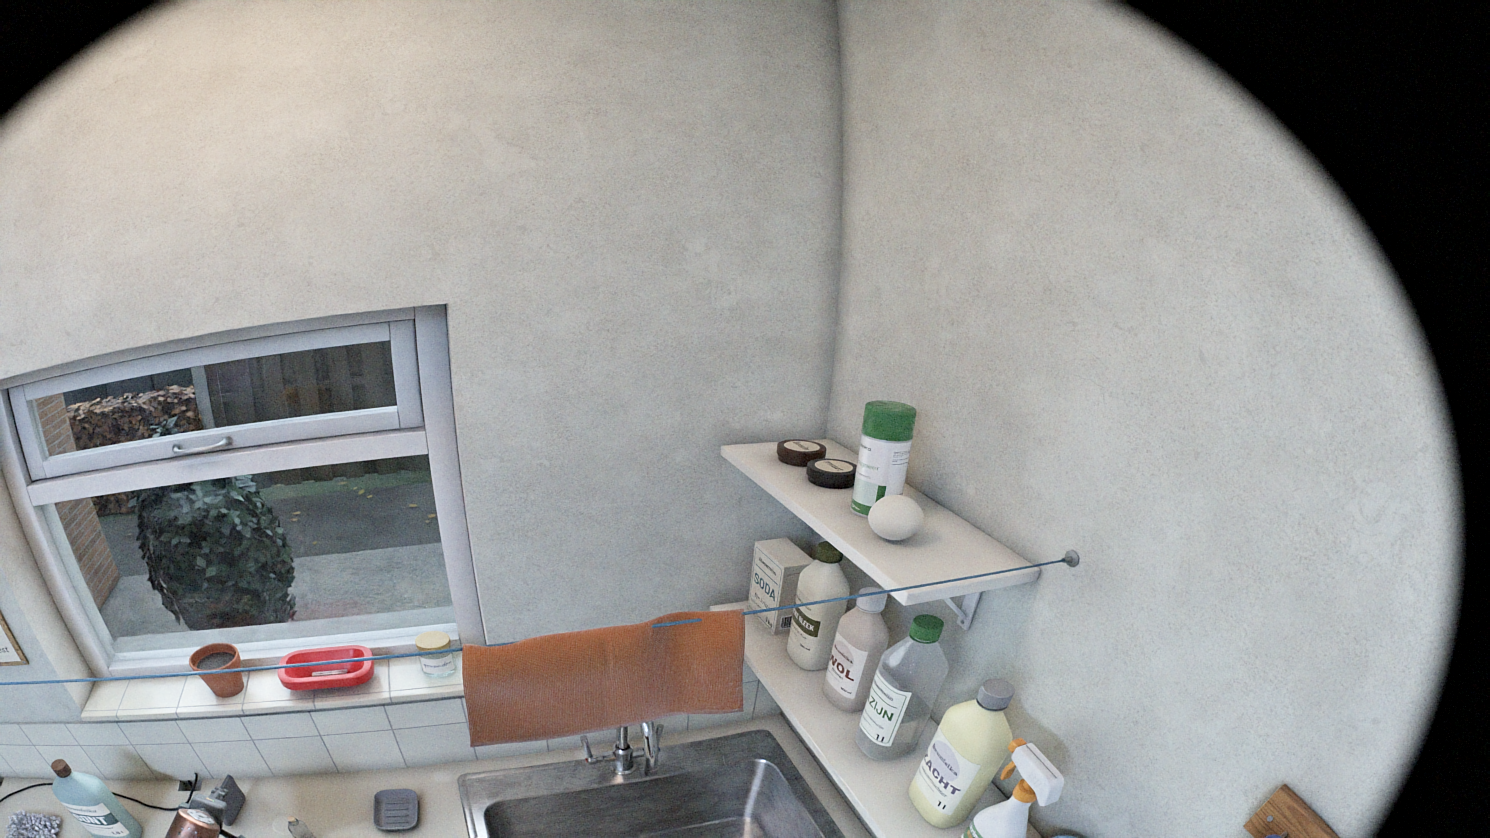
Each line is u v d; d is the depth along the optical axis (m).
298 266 0.888
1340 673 0.387
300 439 1.182
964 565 0.809
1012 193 0.680
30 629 1.045
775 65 0.865
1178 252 0.491
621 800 1.460
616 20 0.771
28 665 1.079
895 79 0.778
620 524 1.264
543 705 0.631
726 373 1.158
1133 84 0.425
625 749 1.452
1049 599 0.790
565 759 1.500
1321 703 0.405
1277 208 0.353
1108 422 0.656
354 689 1.335
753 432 1.231
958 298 0.845
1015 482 0.824
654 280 1.042
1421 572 0.301
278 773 1.377
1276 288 0.396
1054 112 0.552
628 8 0.760
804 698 1.119
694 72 0.852
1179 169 0.439
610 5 0.751
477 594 1.421
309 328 1.059
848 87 0.889
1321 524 0.410
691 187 0.968
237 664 1.263
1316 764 0.397
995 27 0.547
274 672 1.369
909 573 0.792
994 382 0.823
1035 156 0.616
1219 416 0.509
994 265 0.759
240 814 1.255
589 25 0.769
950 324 0.877
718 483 1.269
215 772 1.335
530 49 0.777
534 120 0.852
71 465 1.061
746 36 0.824
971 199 0.752
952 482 0.950
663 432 1.189
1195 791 0.549
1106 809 0.682
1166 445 0.583
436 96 0.792
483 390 1.073
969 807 0.805
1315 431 0.402
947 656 1.010
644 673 0.639
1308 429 0.409
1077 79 0.490
